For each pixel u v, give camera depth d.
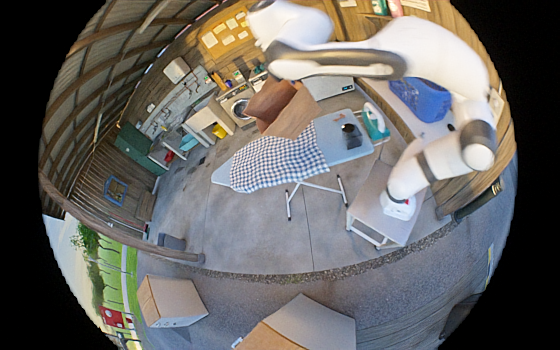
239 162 1.034
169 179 3.445
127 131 2.573
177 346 0.804
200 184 2.614
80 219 0.365
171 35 1.485
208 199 2.303
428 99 0.414
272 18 0.187
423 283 0.594
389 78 0.149
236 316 1.136
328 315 0.776
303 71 0.220
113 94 1.284
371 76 0.166
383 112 1.651
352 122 0.800
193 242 1.974
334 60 0.167
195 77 2.276
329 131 0.840
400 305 0.602
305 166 0.789
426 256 0.728
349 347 0.338
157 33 1.042
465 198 0.432
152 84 2.097
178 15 0.987
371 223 0.627
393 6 0.318
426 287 0.545
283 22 0.201
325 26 0.186
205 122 2.555
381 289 0.810
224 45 1.874
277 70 0.235
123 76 1.128
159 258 2.140
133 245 0.892
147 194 3.091
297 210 1.599
